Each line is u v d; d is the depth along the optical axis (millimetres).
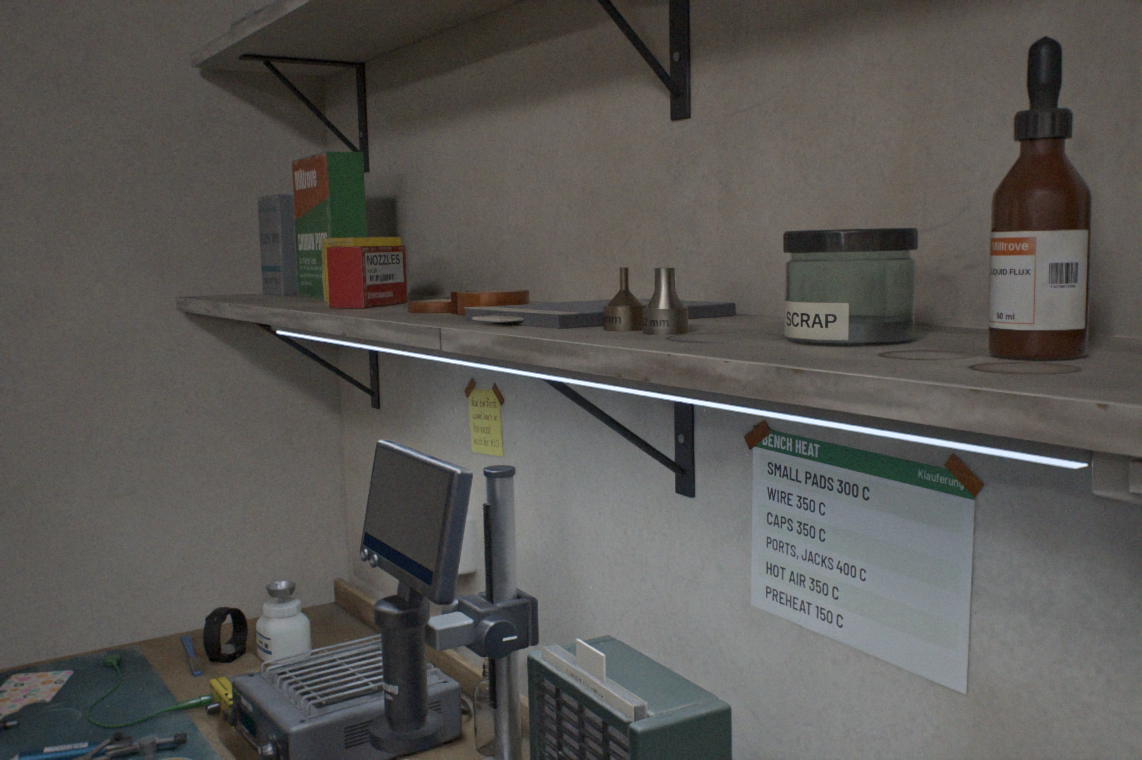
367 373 1551
